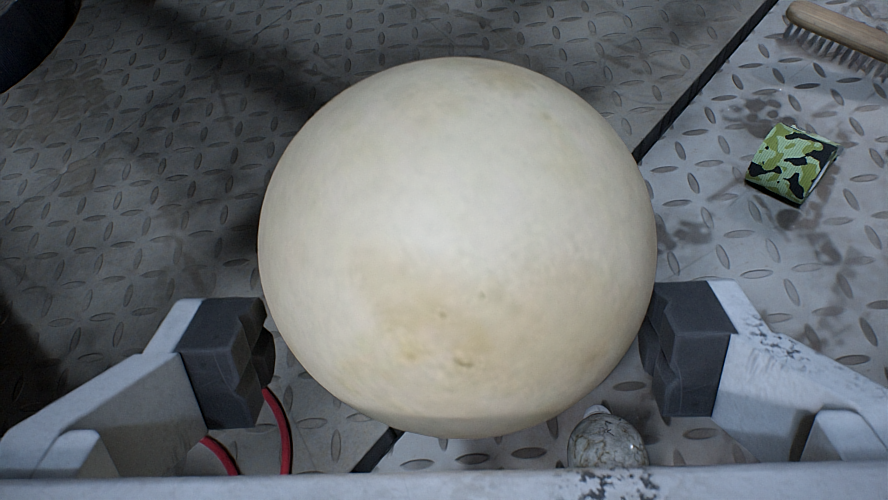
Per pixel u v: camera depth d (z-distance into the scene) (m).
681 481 0.062
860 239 0.516
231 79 0.756
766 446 0.094
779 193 0.533
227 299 0.110
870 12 0.672
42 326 0.580
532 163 0.079
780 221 0.536
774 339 0.092
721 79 0.644
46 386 0.540
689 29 0.695
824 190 0.548
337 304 0.084
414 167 0.079
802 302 0.492
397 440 0.507
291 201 0.092
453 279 0.077
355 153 0.084
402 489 0.063
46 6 0.839
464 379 0.081
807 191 0.512
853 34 0.587
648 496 0.061
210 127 0.710
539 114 0.084
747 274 0.512
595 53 0.693
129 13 0.876
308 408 0.497
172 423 0.100
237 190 0.647
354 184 0.082
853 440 0.074
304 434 0.485
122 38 0.841
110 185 0.677
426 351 0.080
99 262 0.616
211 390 0.102
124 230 0.636
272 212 0.098
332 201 0.084
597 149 0.085
